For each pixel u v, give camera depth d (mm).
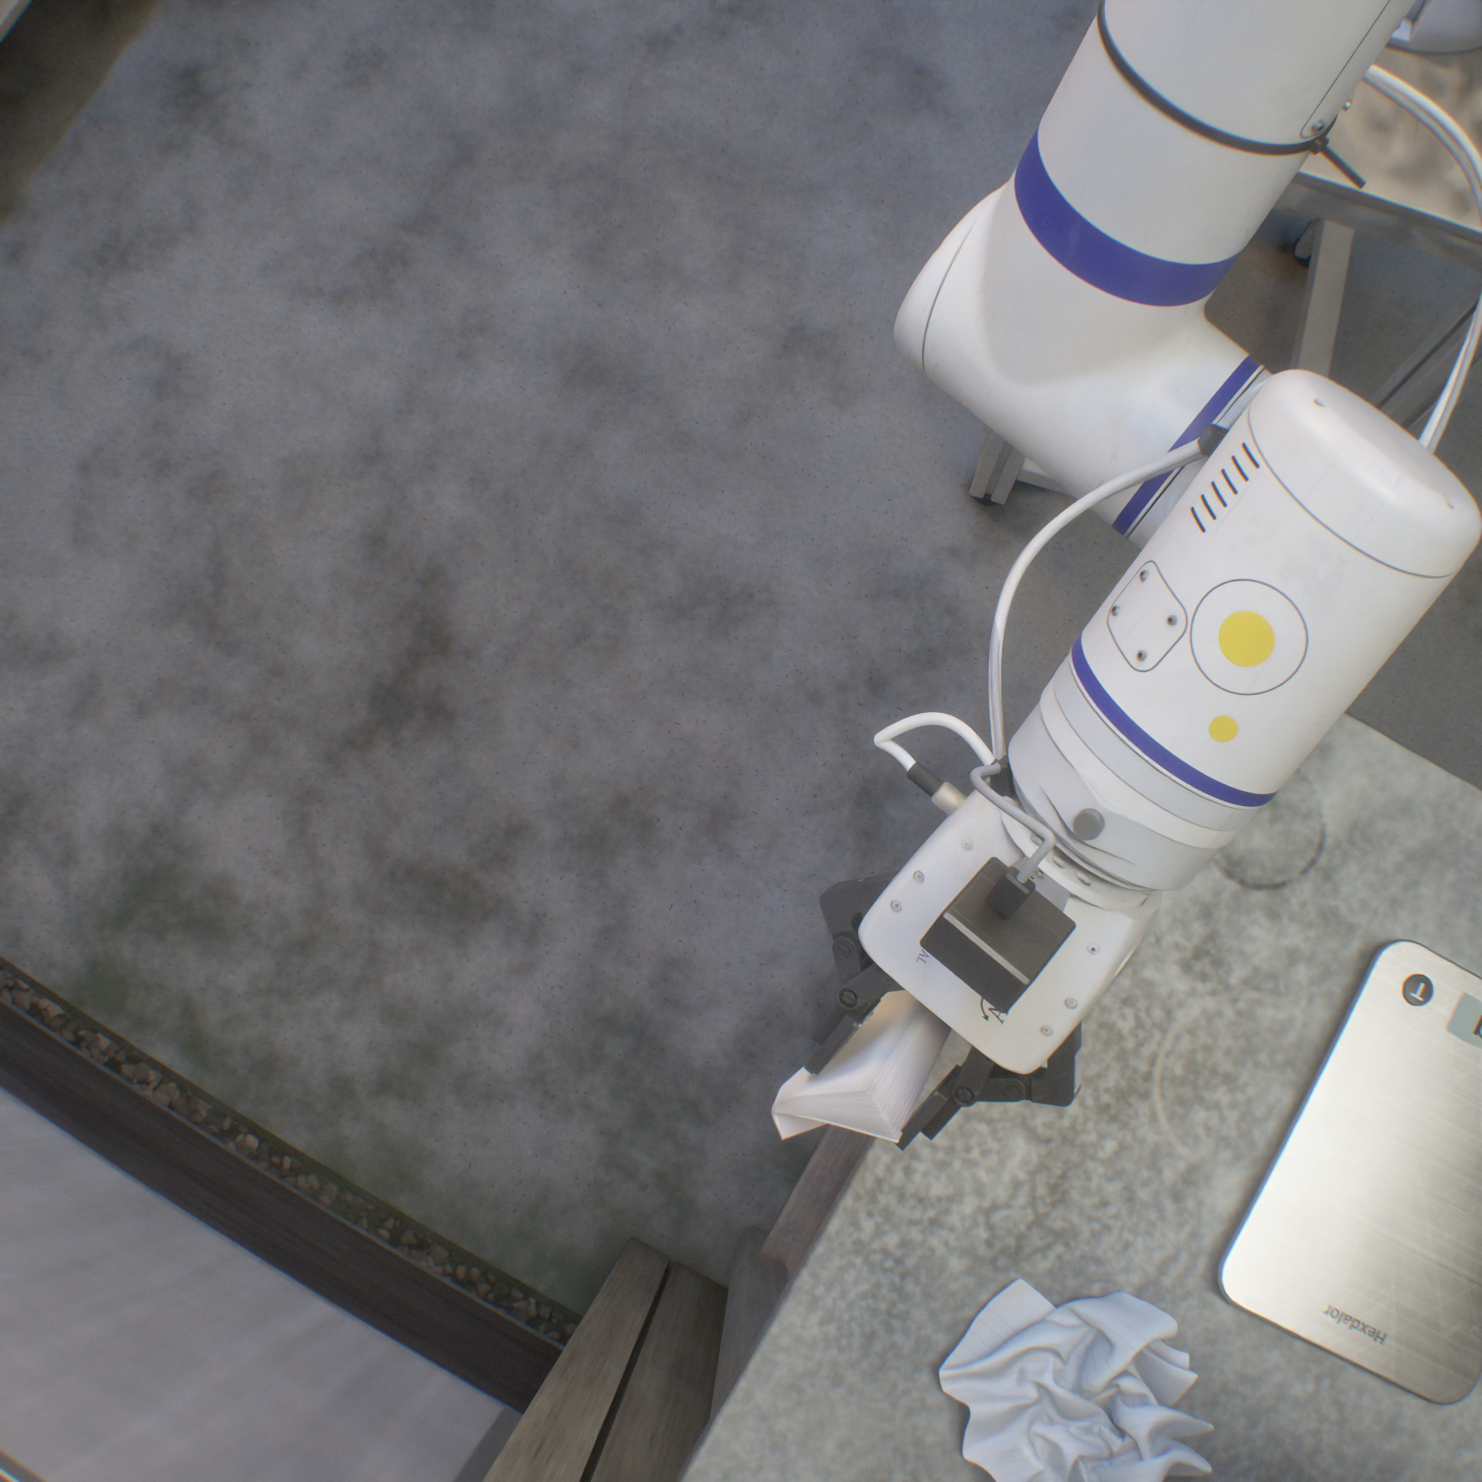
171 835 1756
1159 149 590
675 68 1904
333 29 1916
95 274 1864
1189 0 540
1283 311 1854
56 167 1889
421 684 1783
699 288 1857
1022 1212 871
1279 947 894
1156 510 711
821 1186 1543
